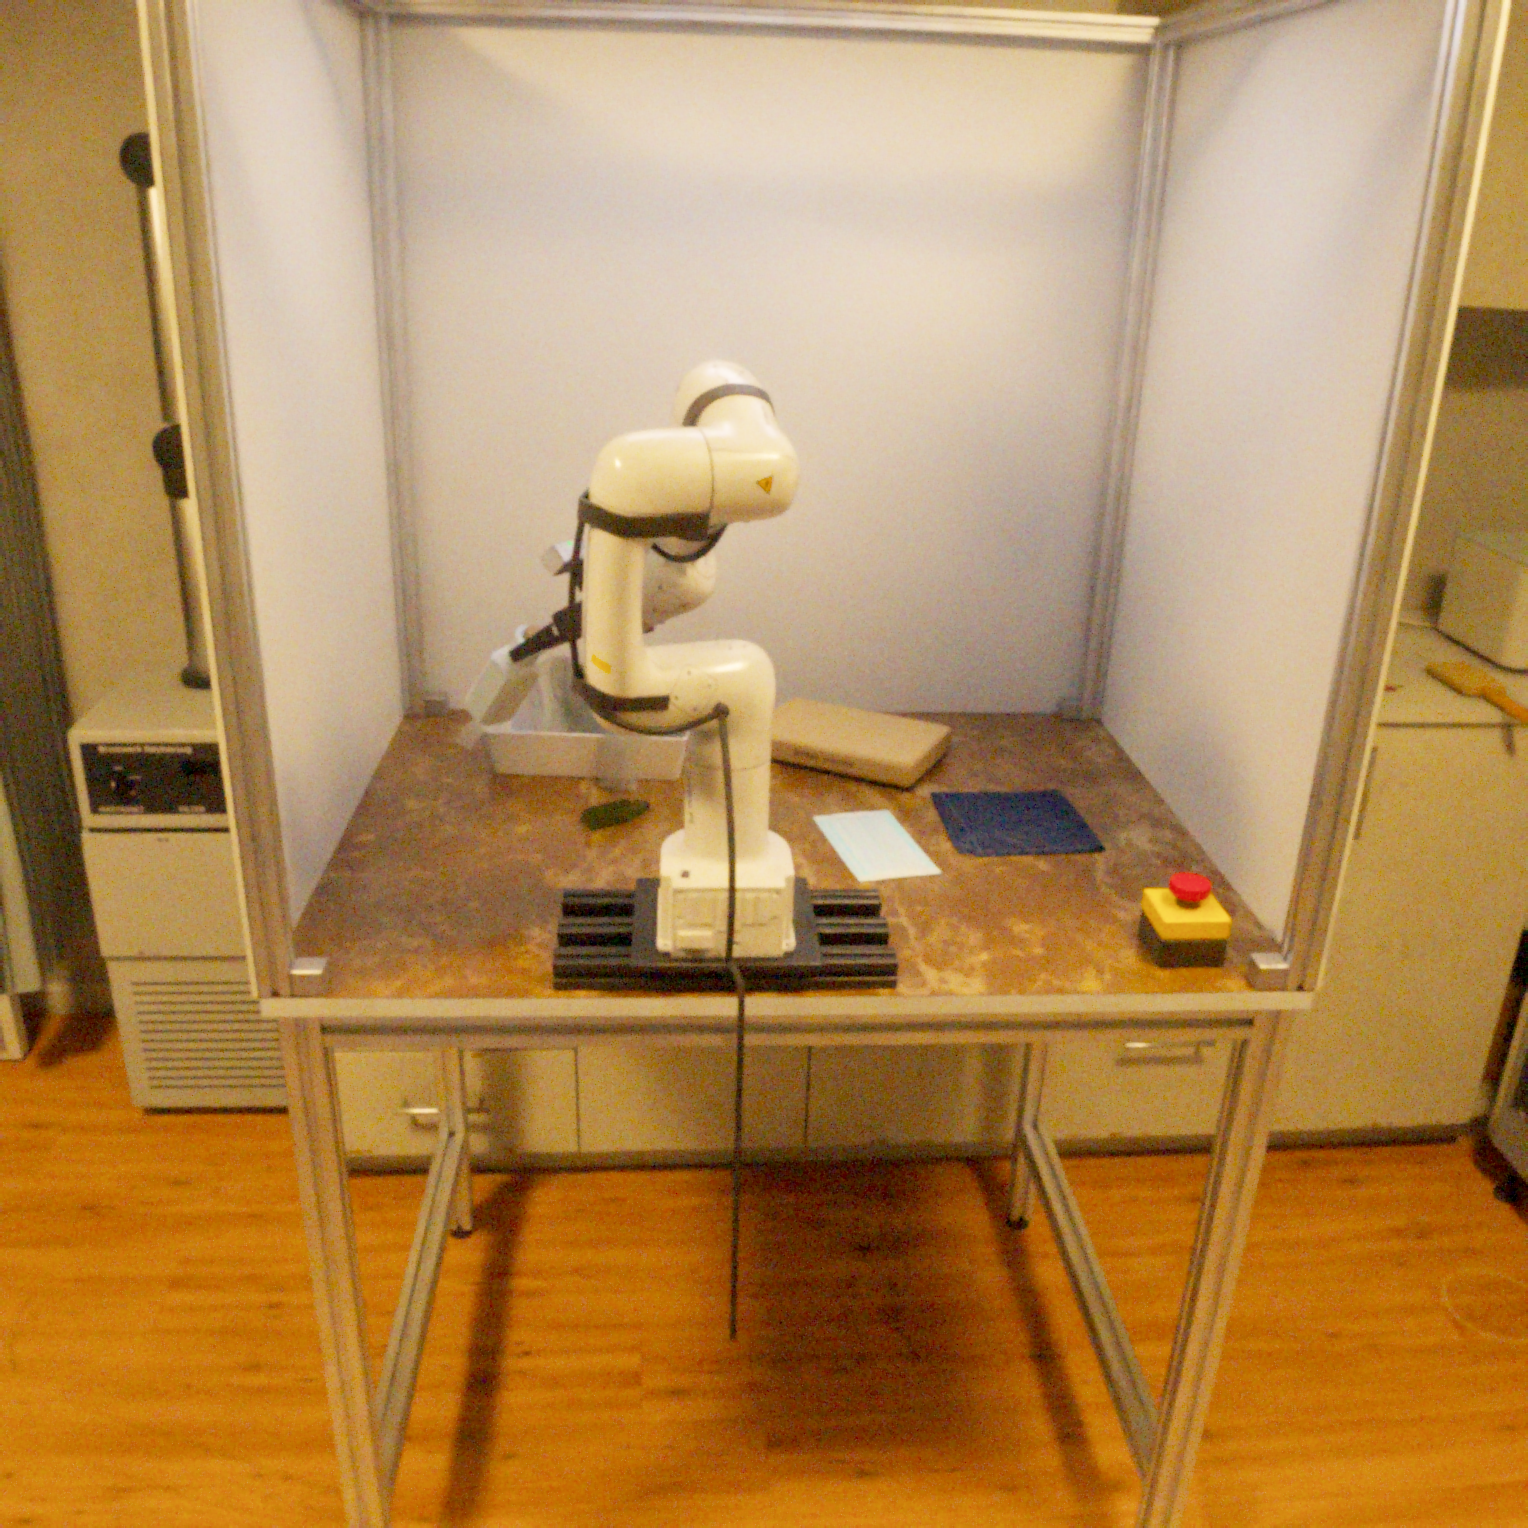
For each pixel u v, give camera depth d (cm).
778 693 201.8
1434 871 231.5
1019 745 193.2
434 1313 214.0
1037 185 177.5
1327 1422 198.3
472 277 177.7
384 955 135.3
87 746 226.4
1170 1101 245.2
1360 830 223.1
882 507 192.4
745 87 171.1
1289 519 140.3
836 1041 134.1
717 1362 206.9
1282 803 141.9
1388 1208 242.8
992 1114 243.1
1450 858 230.8
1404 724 220.6
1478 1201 244.8
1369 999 240.4
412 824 163.4
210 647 114.6
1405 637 256.8
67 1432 189.4
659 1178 246.0
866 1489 186.5
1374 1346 212.2
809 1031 133.8
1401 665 240.4
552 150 172.5
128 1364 201.5
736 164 174.5
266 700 119.6
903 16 167.0
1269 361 144.8
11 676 237.7
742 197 176.0
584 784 176.0
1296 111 137.5
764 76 170.8
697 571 136.2
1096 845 162.0
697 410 117.3
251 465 124.2
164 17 97.0
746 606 196.6
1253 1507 184.6
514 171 173.2
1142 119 175.1
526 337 181.0
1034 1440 194.8
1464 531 252.3
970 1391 202.9
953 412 188.0
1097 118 174.8
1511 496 270.3
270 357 129.6
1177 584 172.2
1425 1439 195.4
